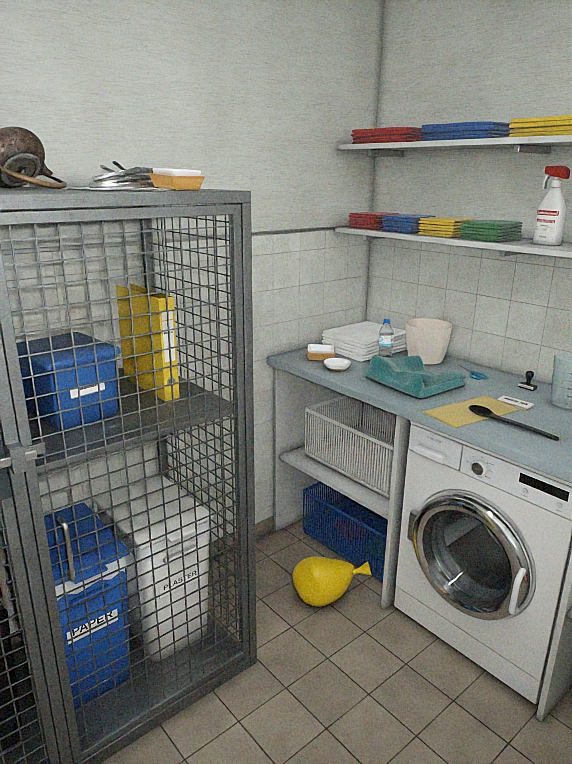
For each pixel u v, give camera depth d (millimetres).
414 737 1799
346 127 2454
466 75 2197
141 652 2045
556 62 1945
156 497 2052
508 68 2071
